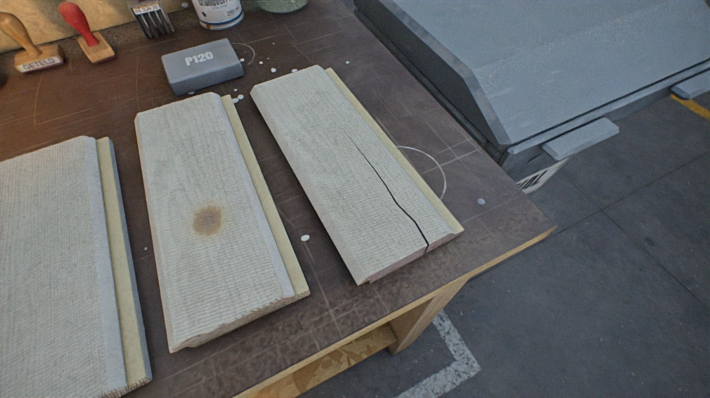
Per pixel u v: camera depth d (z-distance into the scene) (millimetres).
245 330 286
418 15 516
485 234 333
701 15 534
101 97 459
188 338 261
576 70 467
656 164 1508
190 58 463
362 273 290
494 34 484
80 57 511
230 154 367
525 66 454
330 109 404
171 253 302
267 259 297
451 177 373
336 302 298
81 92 465
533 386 1033
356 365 1073
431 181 370
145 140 381
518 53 458
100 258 304
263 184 358
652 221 1346
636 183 1451
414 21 510
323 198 333
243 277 288
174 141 379
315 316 291
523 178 734
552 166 763
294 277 300
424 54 505
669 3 528
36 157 369
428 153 393
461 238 331
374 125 405
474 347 1097
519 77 449
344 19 560
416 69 555
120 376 253
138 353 267
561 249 1285
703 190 1425
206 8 519
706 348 1085
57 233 315
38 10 501
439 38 481
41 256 302
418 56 521
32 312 275
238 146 385
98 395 241
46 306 277
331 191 337
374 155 363
